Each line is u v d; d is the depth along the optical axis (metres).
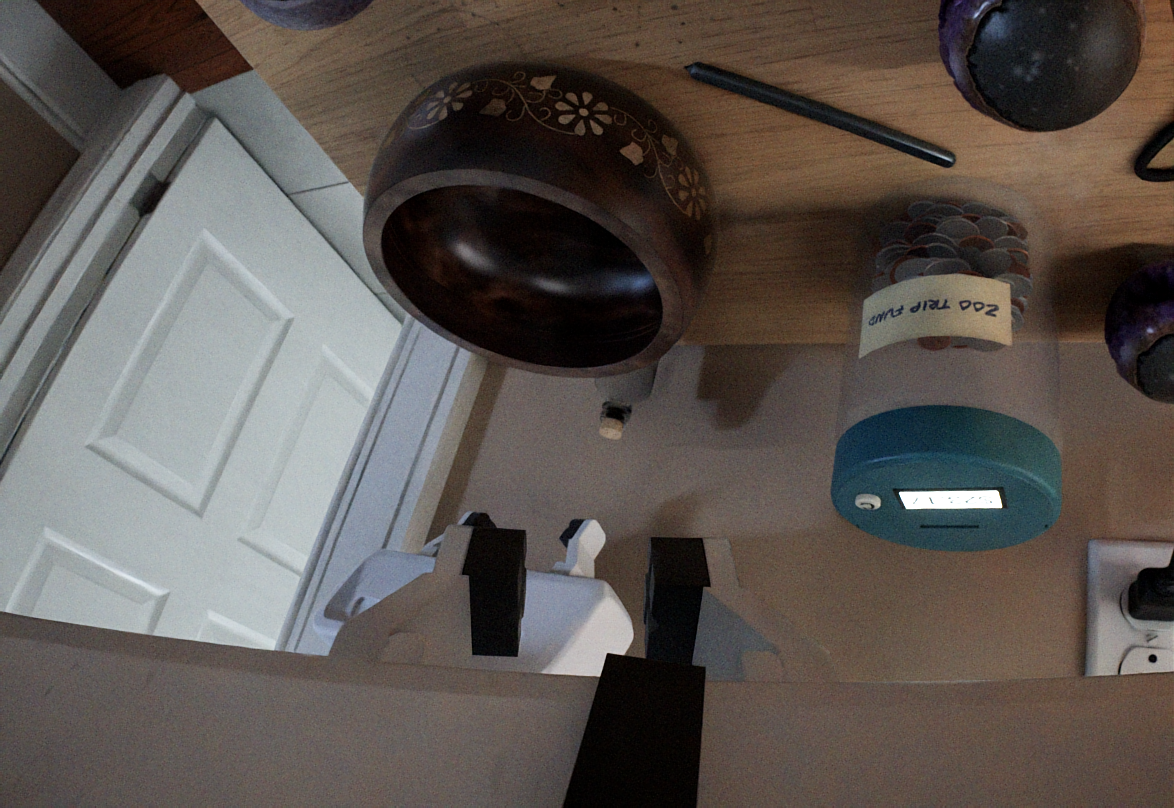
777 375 0.558
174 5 1.408
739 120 0.400
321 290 1.997
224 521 1.744
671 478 0.553
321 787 0.081
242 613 1.791
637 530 0.544
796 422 0.533
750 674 0.109
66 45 1.541
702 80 0.374
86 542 1.435
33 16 1.465
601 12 0.365
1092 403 0.445
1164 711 0.088
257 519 1.839
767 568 0.489
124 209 1.529
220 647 0.101
